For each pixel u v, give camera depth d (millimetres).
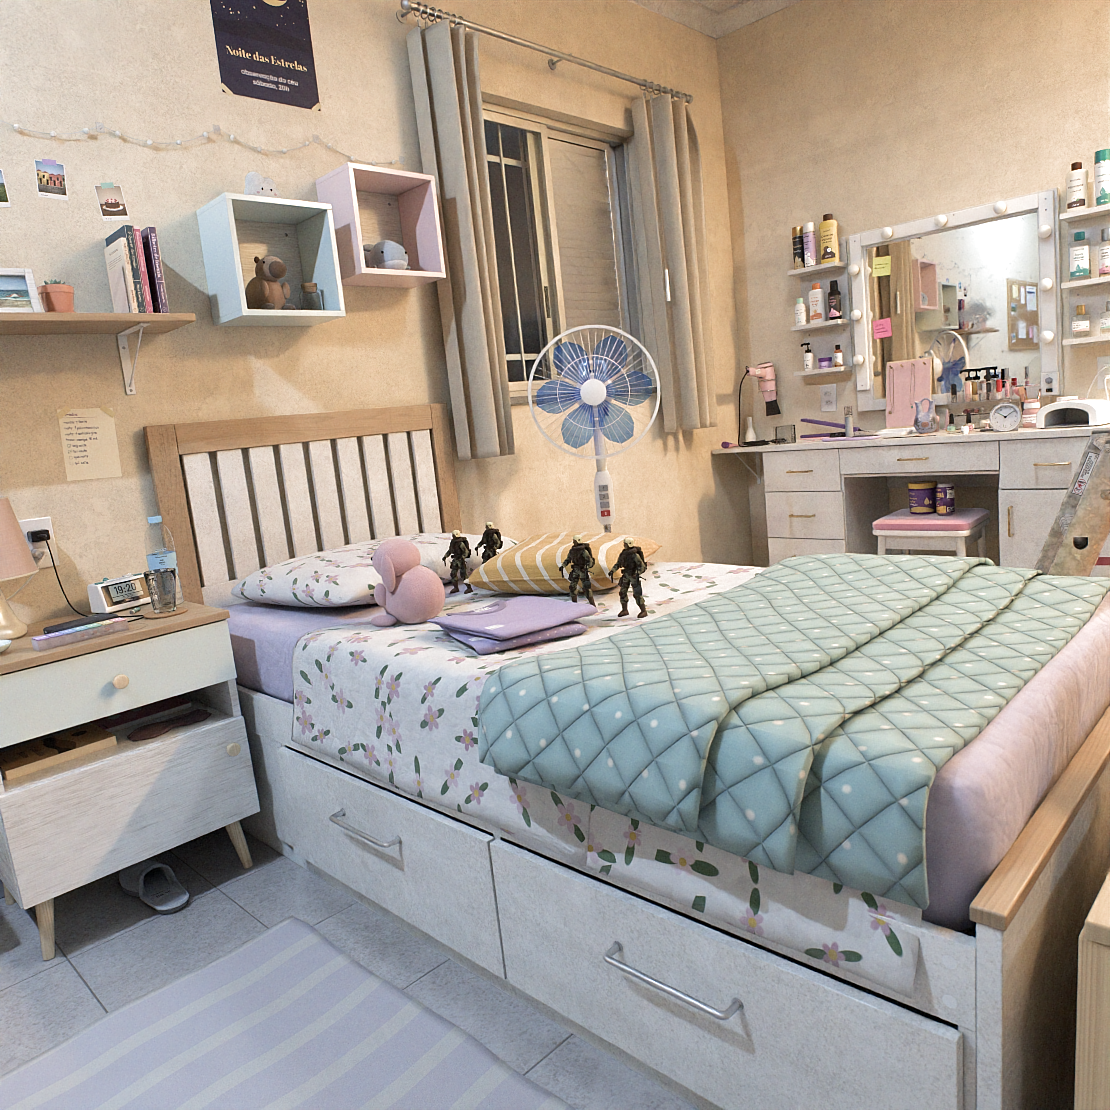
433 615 1763
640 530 3516
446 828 1384
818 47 3466
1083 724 1165
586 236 3349
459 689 1346
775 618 1372
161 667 1722
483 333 2624
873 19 3292
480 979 1450
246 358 2264
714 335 3854
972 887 839
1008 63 2995
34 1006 1484
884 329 3476
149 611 1900
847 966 882
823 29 3437
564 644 1473
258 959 1552
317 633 1731
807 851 896
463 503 2827
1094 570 2720
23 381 1885
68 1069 1303
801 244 3612
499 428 2712
